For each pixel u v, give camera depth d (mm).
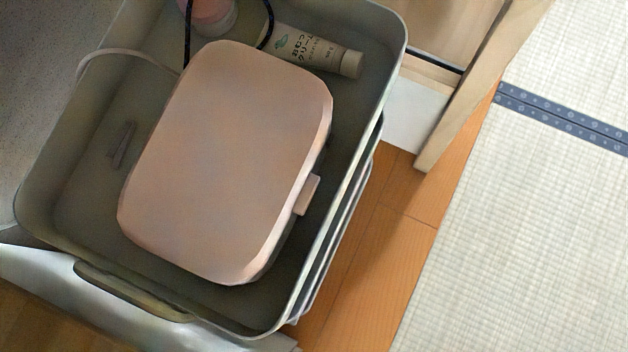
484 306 1301
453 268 1321
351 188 975
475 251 1328
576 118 1385
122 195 576
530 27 628
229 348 798
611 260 1311
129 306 757
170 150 579
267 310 645
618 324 1281
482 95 840
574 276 1307
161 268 660
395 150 1385
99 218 675
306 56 683
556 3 1451
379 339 1294
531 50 1427
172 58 715
